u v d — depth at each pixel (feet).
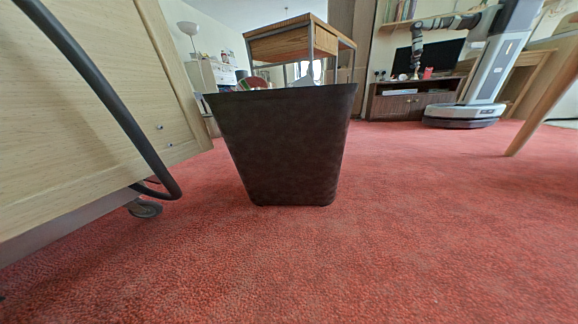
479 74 4.398
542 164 2.750
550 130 4.435
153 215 2.083
